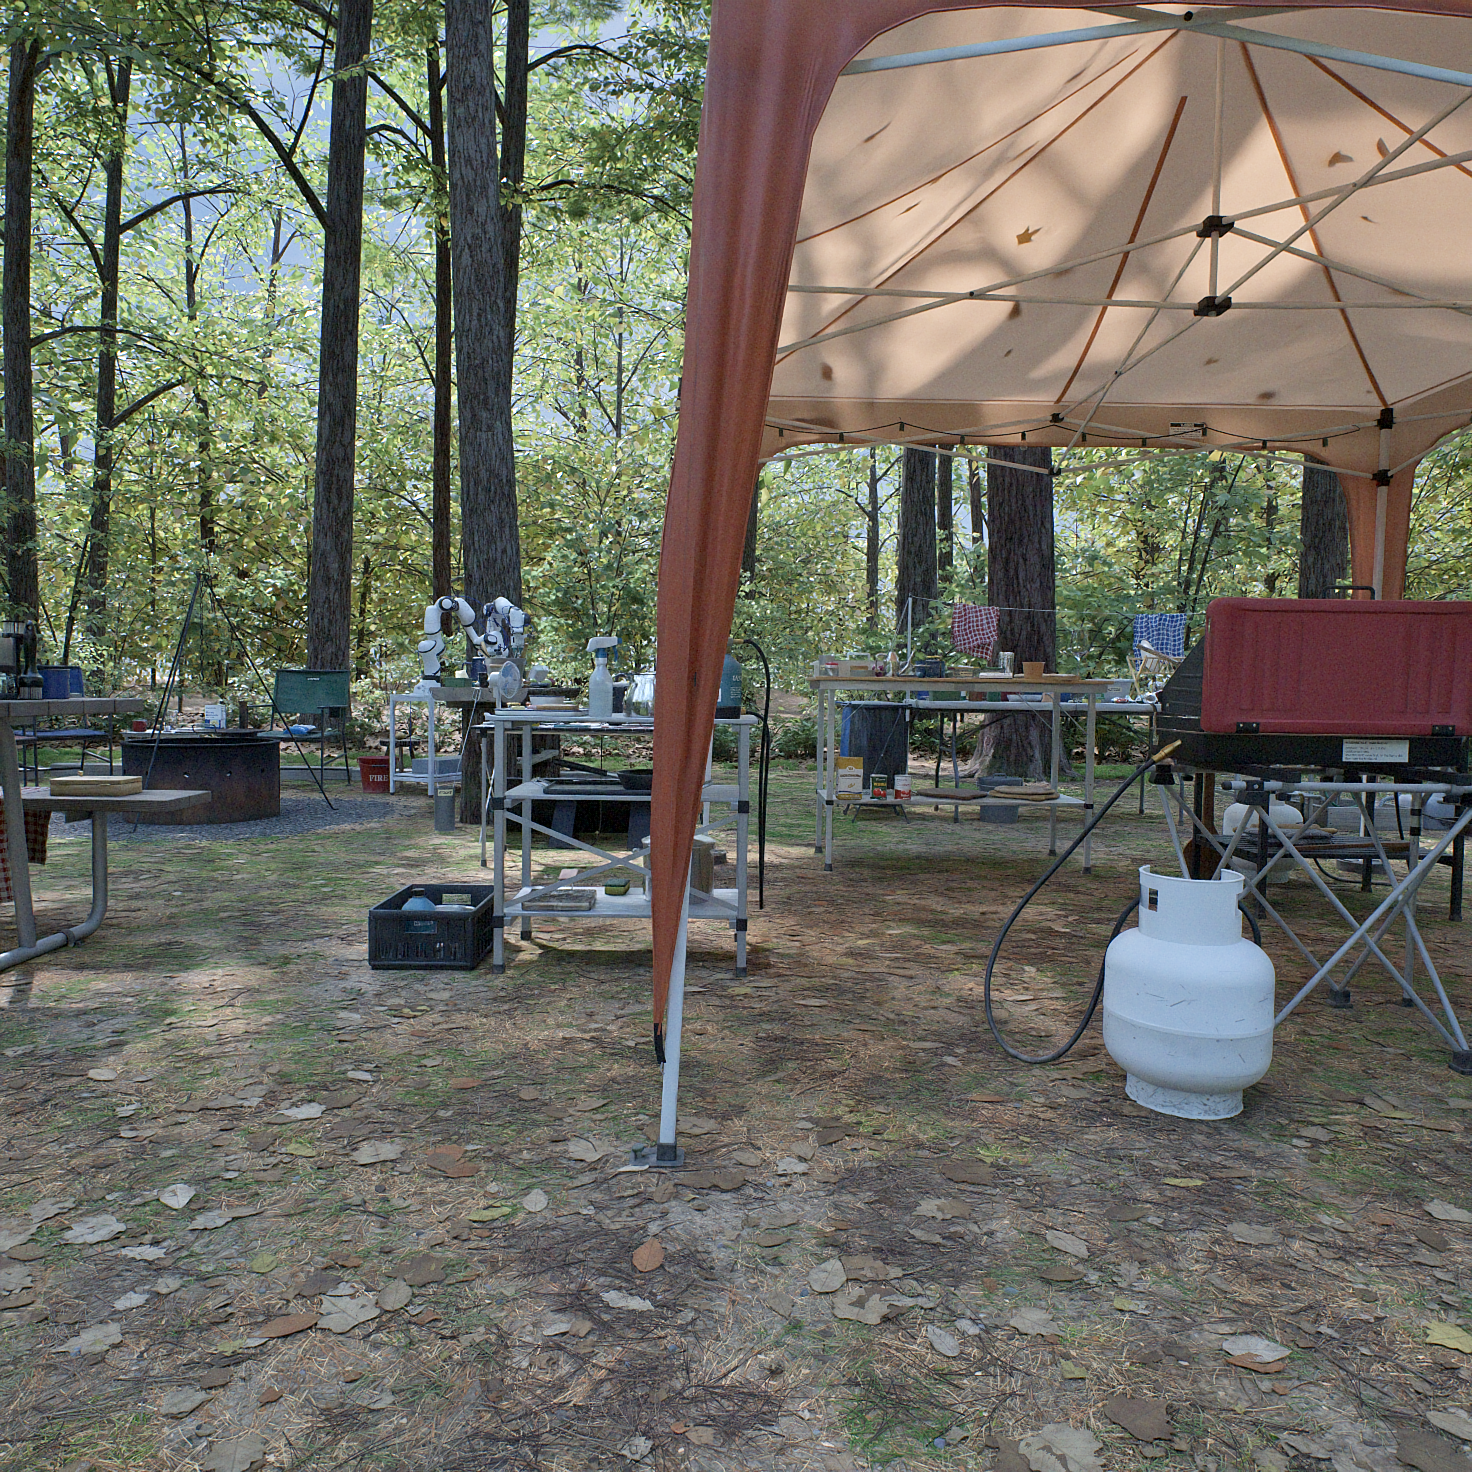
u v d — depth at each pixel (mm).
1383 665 2346
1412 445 4612
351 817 6183
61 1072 2146
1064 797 4911
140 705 3048
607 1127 1924
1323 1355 1289
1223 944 2004
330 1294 1385
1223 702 2347
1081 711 6322
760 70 1698
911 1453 1114
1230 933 2010
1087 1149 1860
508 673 4760
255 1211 1598
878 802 4676
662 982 1764
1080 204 3748
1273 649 2339
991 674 4700
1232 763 2411
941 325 4226
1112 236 3863
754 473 1755
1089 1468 1095
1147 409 4758
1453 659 2343
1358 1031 2532
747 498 1753
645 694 2915
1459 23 2830
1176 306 3233
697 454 1724
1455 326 3890
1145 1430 1152
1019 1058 2303
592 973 2933
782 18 1685
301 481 37976
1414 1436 1148
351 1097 2041
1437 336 4004
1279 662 2345
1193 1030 1954
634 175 19199
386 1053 2283
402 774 7428
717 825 2925
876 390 4633
